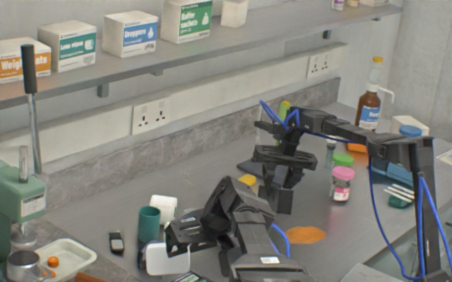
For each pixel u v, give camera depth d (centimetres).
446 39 307.0
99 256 174.9
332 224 201.8
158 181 213.9
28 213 134.4
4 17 162.9
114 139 197.1
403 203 216.0
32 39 158.1
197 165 226.5
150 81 207.5
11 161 172.2
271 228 196.2
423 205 139.5
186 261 136.3
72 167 193.7
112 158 203.5
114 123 195.0
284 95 263.8
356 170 236.1
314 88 277.0
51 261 167.1
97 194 202.7
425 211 139.8
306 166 173.4
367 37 300.1
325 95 285.4
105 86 191.1
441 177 238.3
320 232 197.0
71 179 193.9
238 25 208.9
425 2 309.1
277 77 249.0
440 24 307.1
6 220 144.3
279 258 100.6
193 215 130.5
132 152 209.1
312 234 195.6
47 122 181.1
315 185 222.8
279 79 250.4
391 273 210.8
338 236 196.2
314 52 264.3
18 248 174.0
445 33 306.6
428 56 314.0
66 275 161.4
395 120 260.8
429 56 313.7
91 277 155.0
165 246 136.1
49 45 157.6
